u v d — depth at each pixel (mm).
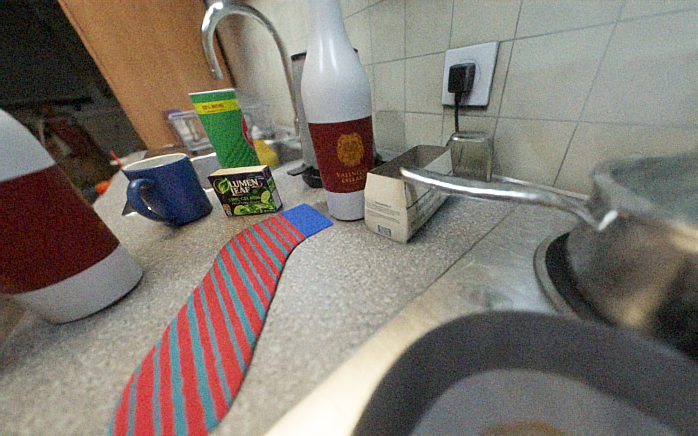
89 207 212
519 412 113
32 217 171
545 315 127
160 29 1220
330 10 211
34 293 185
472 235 264
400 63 453
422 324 170
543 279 190
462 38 349
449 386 124
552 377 124
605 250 148
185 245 301
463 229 276
